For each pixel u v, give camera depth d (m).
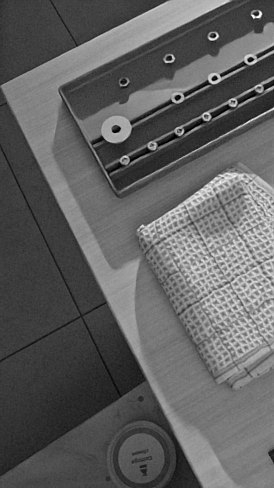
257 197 0.530
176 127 0.568
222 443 0.456
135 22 0.629
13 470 1.016
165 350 0.490
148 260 0.508
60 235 1.450
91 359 1.322
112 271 0.521
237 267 0.491
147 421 1.028
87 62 0.614
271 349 0.462
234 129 0.548
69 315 1.368
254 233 0.501
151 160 0.557
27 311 1.381
